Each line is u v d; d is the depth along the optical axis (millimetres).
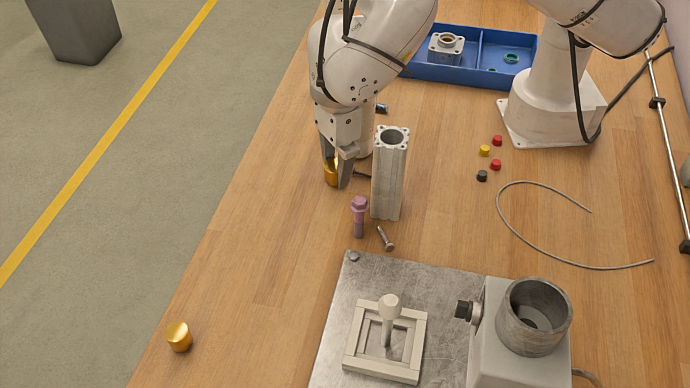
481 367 554
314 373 652
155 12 2889
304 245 802
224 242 805
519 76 948
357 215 769
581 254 792
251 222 830
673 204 855
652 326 717
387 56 626
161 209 1995
